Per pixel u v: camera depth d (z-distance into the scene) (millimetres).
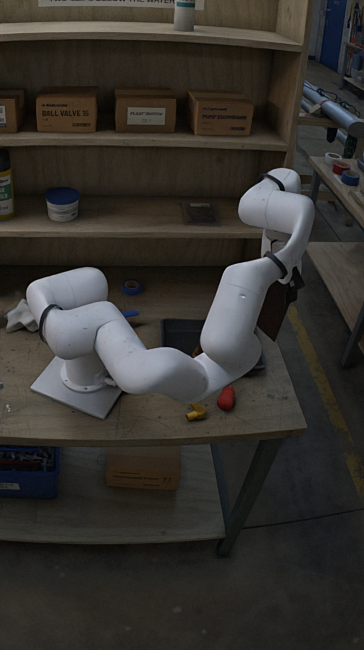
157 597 1419
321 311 2869
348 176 2528
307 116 3488
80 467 1700
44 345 1290
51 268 1598
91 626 1307
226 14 1225
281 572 1495
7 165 1267
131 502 1580
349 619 1293
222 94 1247
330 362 2491
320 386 2341
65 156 1416
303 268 3264
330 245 3153
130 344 887
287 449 2010
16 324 1321
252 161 1459
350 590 1397
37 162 1420
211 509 1561
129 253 1605
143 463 1584
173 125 1213
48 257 1594
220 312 812
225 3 1209
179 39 1055
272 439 1146
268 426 1081
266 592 1426
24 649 1204
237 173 1477
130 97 1173
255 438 1079
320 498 1777
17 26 1129
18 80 1287
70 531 1462
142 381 797
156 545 1609
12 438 1028
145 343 1319
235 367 833
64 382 1153
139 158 1435
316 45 10704
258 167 1464
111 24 1161
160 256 1618
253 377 1220
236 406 1136
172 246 1600
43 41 1236
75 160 1425
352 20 8077
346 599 1367
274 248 1014
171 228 1335
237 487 1844
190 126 1264
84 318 925
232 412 1119
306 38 1061
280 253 820
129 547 1597
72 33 1033
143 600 1407
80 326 913
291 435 1087
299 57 1096
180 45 1266
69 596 1403
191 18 1085
